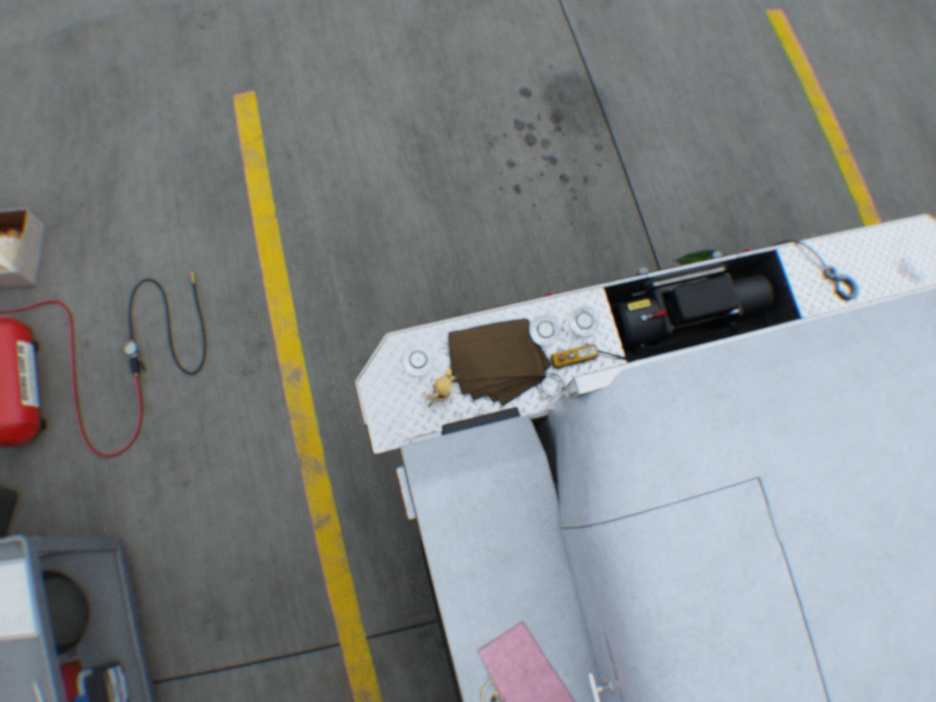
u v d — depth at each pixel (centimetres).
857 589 134.8
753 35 334.5
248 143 303.9
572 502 157.9
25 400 251.3
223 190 297.9
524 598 168.4
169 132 303.7
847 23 342.0
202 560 260.5
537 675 163.6
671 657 132.4
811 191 313.7
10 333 254.1
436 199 301.6
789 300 221.2
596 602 149.8
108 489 264.7
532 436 182.3
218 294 286.4
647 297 222.8
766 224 307.8
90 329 279.9
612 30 329.2
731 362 154.2
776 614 133.8
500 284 293.7
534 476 175.8
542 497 174.6
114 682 223.2
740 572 136.7
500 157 308.2
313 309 287.0
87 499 263.2
